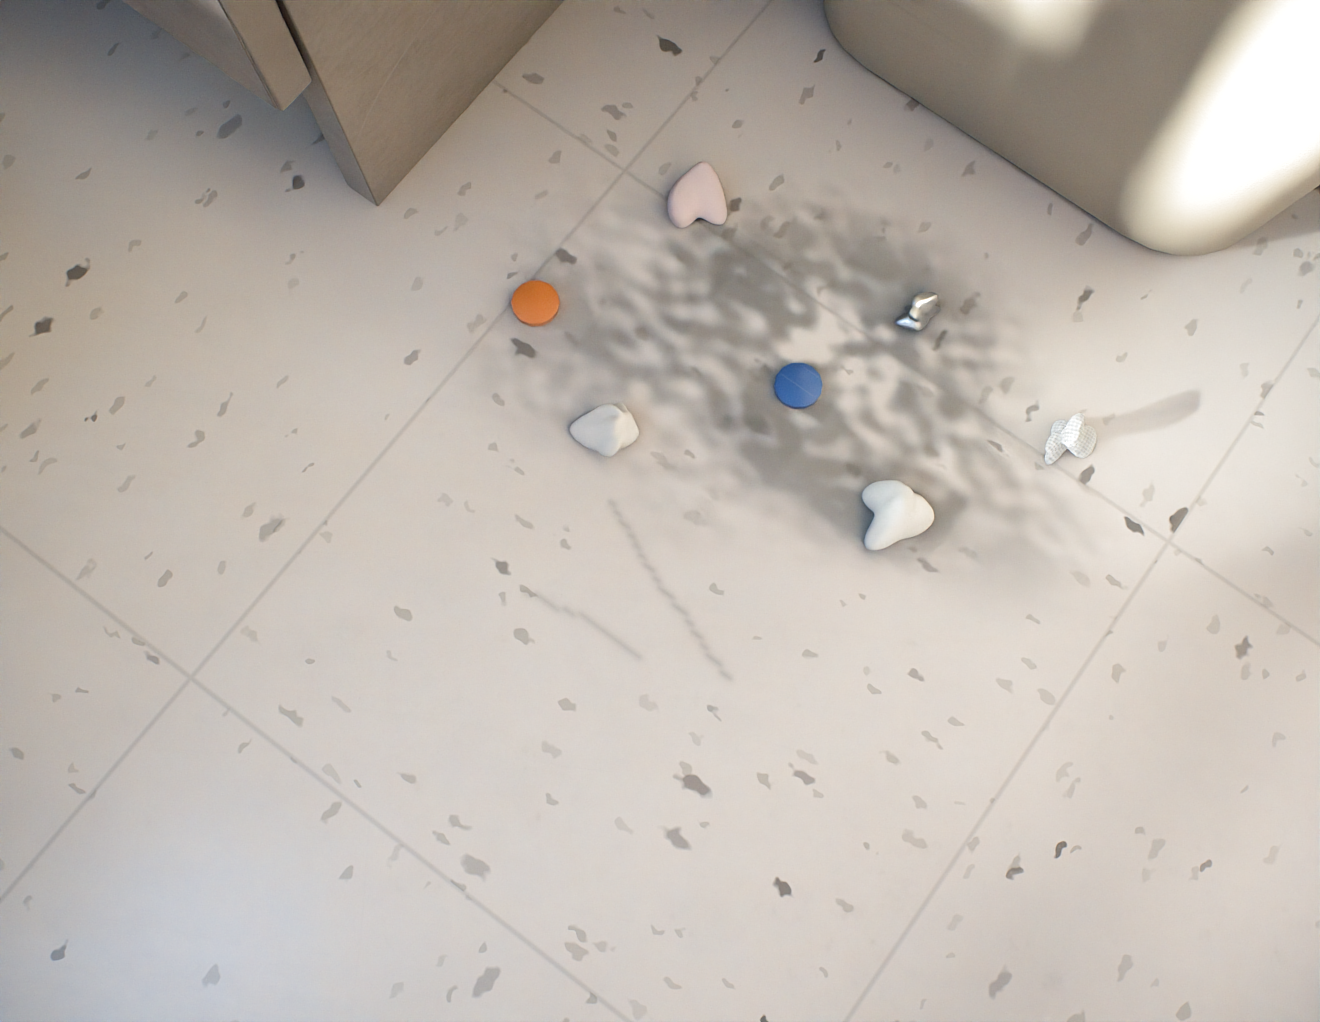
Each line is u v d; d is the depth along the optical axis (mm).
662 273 573
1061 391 565
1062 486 554
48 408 550
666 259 575
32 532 537
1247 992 505
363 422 552
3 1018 490
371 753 518
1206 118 473
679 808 516
